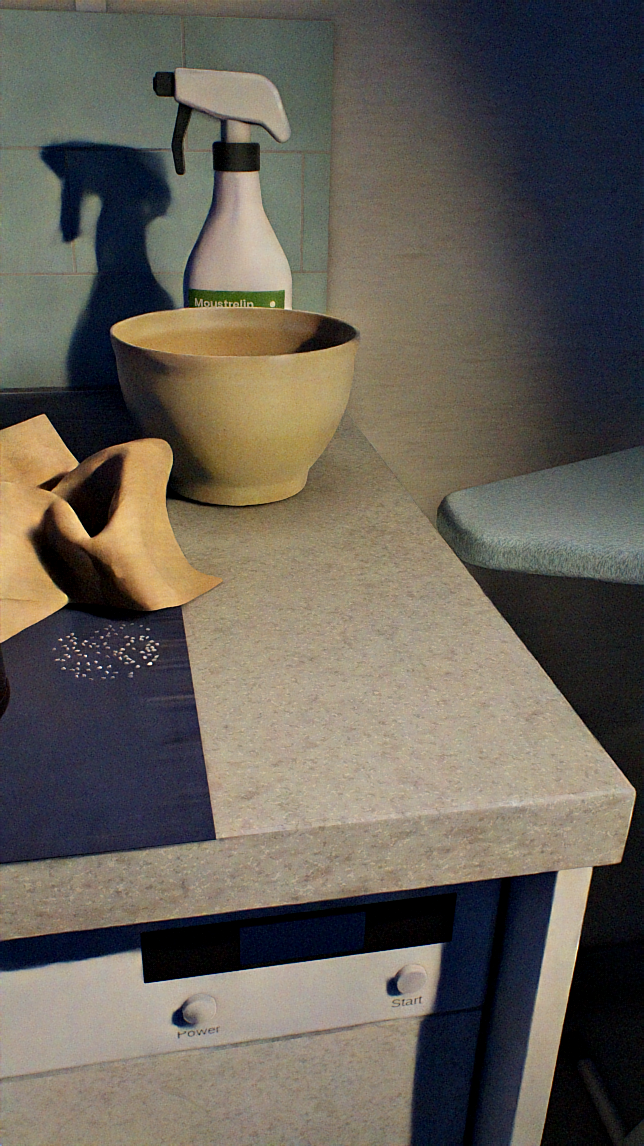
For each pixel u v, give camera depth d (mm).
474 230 910
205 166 836
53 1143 499
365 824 368
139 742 406
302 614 513
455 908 474
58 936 435
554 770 397
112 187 829
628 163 910
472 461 1013
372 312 925
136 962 450
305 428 608
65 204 828
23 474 573
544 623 1120
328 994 484
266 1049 498
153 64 795
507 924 491
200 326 705
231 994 471
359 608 520
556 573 693
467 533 704
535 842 389
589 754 408
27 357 877
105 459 537
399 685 453
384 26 821
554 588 1102
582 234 931
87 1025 462
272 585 543
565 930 444
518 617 1110
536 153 890
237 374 571
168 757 398
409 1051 520
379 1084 527
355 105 844
